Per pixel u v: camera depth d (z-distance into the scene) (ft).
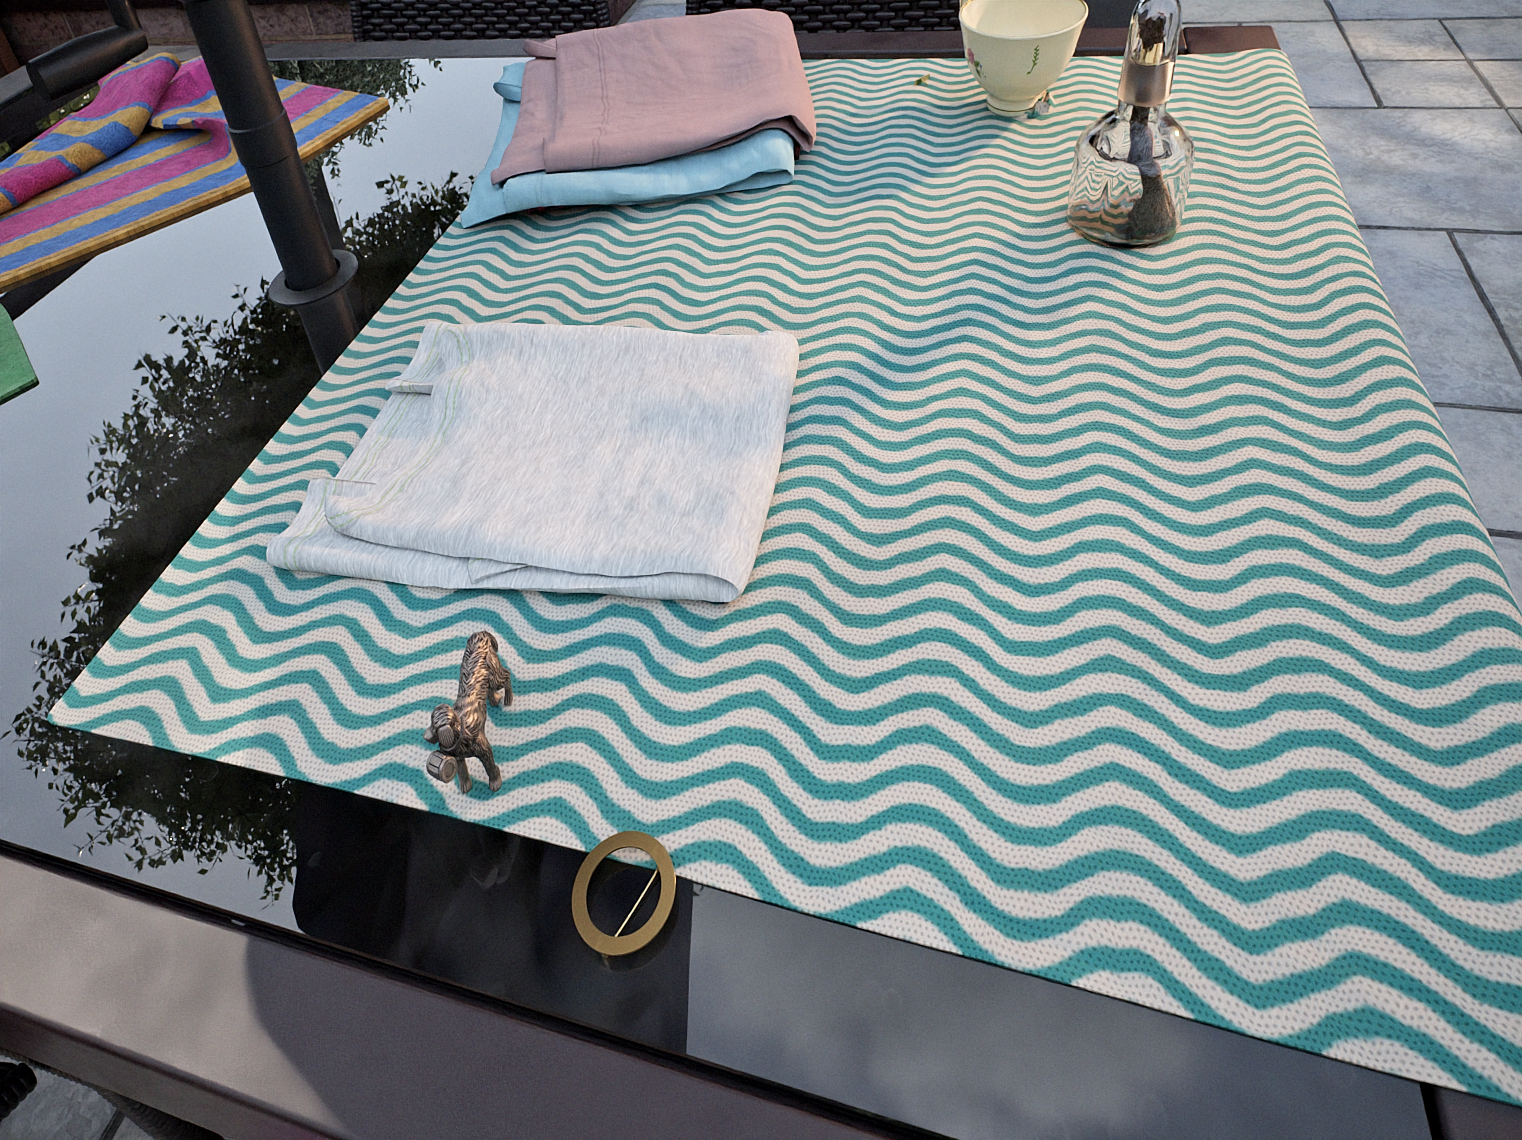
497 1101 0.947
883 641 1.277
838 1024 3.437
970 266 1.888
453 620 1.399
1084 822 1.070
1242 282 1.739
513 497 1.511
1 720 4.928
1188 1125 3.096
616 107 2.520
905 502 1.454
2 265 2.417
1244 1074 3.175
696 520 1.411
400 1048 0.993
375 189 8.546
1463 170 6.875
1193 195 1.972
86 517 6.016
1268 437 1.456
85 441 6.607
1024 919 1.004
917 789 1.122
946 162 2.205
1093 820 1.070
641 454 1.563
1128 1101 3.161
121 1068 1.054
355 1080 0.977
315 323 2.195
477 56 3.124
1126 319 1.706
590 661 1.314
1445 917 0.954
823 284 1.907
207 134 2.875
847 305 1.845
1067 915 1.002
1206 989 0.937
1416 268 6.135
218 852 4.234
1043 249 1.898
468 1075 0.967
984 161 2.185
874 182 2.179
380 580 1.475
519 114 2.612
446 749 1.107
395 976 1.077
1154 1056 3.243
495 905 3.556
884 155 2.267
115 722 1.343
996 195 2.070
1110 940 0.979
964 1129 0.908
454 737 1.102
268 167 1.986
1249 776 1.084
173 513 5.934
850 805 1.119
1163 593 1.276
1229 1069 3.190
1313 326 1.619
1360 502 1.338
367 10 4.610
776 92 2.298
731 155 2.231
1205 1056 3.225
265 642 1.414
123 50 1.708
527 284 2.049
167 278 2.362
